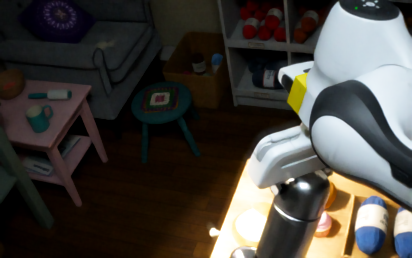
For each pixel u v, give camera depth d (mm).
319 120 507
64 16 2706
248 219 1261
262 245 815
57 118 2243
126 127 2844
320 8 2451
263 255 813
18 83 2350
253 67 2790
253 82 2733
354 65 564
